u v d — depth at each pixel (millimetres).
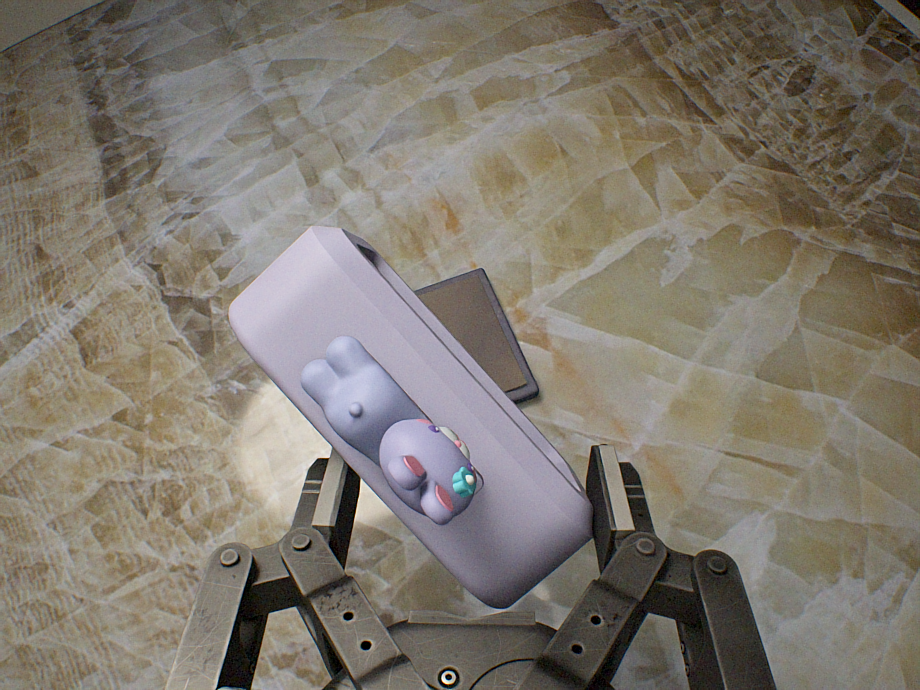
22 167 518
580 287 454
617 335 439
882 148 501
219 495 401
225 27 577
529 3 576
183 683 134
